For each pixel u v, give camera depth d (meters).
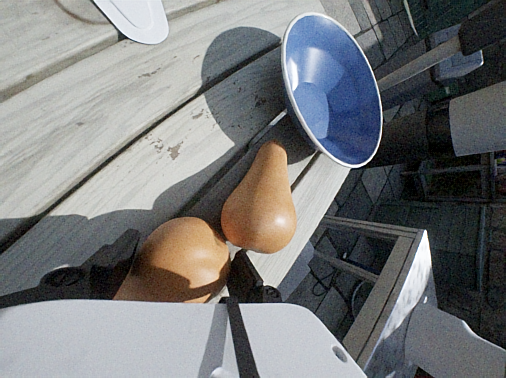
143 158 0.121
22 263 0.086
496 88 0.383
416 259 0.327
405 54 1.078
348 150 0.200
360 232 0.513
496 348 0.226
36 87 0.089
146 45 0.120
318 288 1.221
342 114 0.222
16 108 0.085
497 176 1.440
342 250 1.365
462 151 0.485
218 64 0.150
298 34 0.146
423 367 0.284
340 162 0.152
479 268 0.906
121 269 0.067
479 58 0.838
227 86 0.155
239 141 0.161
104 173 0.109
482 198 1.469
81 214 0.102
